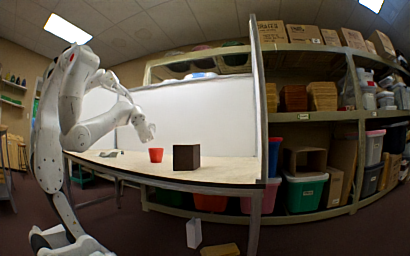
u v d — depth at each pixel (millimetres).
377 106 1230
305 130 1947
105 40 2086
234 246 894
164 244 966
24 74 1024
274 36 1440
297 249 784
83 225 846
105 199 1291
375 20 913
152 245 921
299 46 1340
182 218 1474
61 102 283
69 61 319
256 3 1568
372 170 957
